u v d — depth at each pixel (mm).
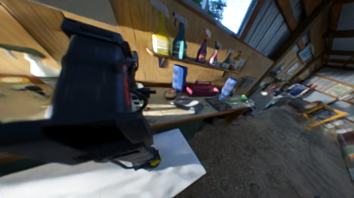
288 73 2658
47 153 78
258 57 1255
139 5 462
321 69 4052
